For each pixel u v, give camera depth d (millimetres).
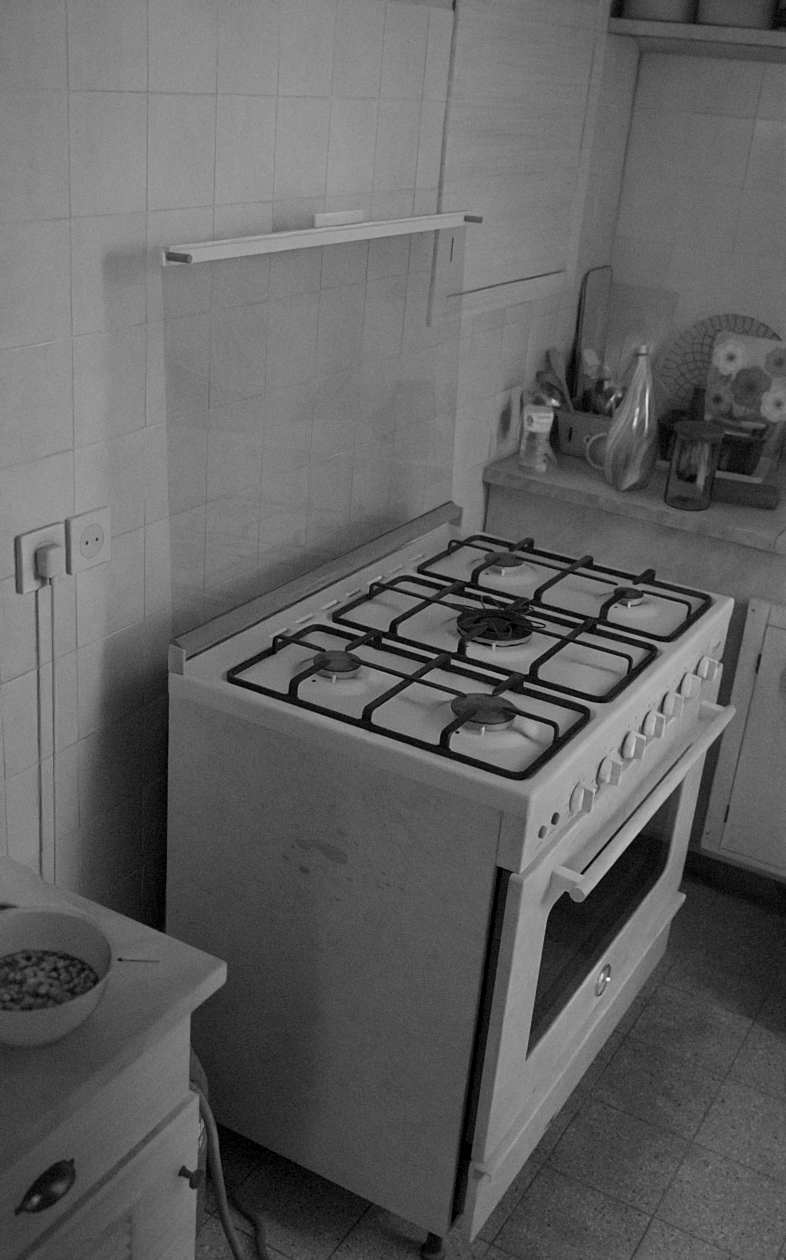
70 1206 1385
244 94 1973
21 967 1374
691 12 2978
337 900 1977
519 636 2179
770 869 3067
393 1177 2105
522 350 3095
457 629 2217
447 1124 2011
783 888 3188
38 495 1819
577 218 3137
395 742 1851
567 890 1896
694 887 3242
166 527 2090
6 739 1896
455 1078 1974
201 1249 2160
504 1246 2217
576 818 1963
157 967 1461
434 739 1884
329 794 1919
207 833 2066
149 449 2002
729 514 2910
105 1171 1428
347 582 2381
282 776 1953
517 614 2227
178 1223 1608
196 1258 2144
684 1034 2744
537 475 3056
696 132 3225
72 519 1877
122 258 1839
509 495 3119
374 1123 2088
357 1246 2192
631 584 2514
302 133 2124
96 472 1911
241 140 1996
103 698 2066
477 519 3130
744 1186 2382
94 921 1397
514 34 2633
